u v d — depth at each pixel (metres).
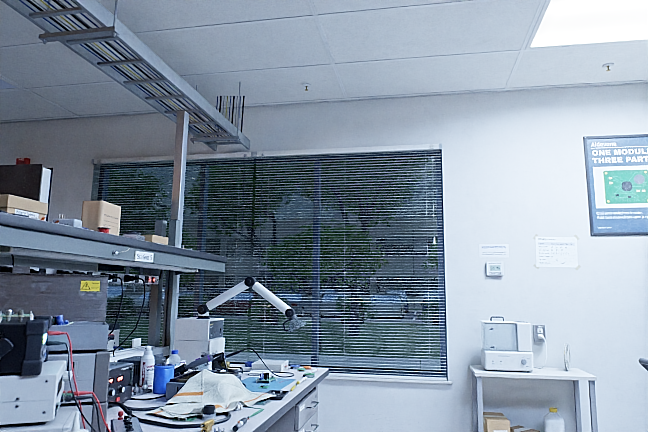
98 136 4.420
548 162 3.646
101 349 1.279
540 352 3.452
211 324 2.597
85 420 1.089
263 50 3.203
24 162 4.474
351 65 3.400
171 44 3.137
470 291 3.607
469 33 2.960
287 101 4.053
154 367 1.944
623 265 3.439
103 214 1.954
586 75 3.496
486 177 3.715
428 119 3.870
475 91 3.795
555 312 3.475
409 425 3.540
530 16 2.767
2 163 4.574
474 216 3.686
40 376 0.954
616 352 3.361
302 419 2.211
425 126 3.866
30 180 2.050
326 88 3.788
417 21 2.838
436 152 3.908
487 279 3.597
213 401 1.703
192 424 1.446
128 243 1.866
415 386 3.574
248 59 3.330
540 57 3.243
